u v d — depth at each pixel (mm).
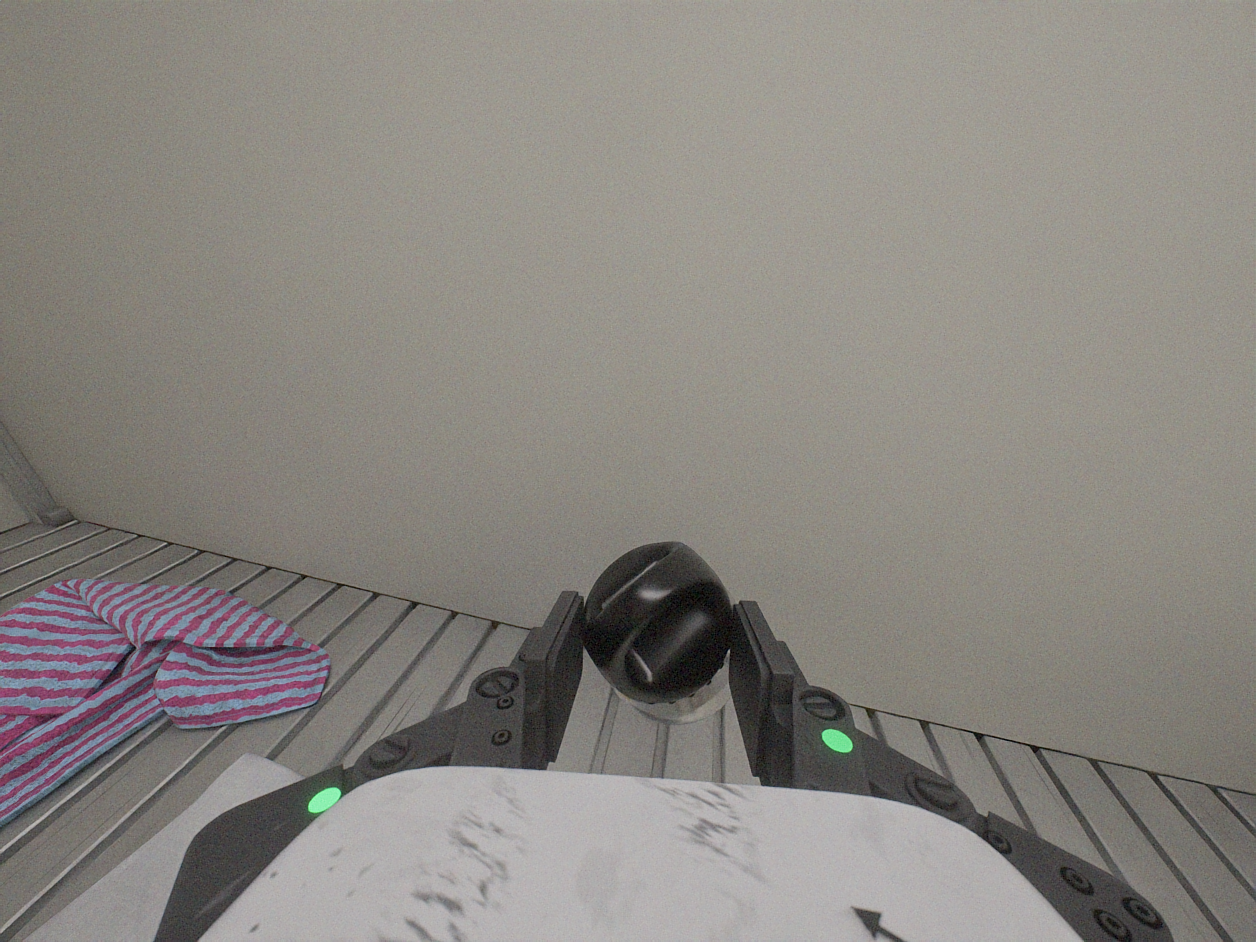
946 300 218
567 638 108
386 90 225
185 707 293
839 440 263
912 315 224
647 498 311
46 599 343
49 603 340
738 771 306
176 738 288
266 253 283
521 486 329
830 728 77
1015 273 207
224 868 56
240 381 339
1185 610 267
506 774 58
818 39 184
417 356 296
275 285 293
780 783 86
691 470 293
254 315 307
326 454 356
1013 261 205
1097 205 189
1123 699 307
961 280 213
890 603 310
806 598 323
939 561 287
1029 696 323
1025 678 316
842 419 256
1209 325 200
